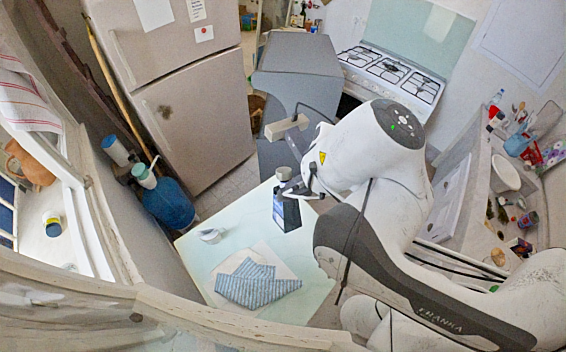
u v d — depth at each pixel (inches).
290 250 29.79
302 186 14.23
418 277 5.41
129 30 23.40
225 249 29.73
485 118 42.26
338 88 30.84
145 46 27.13
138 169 37.88
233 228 31.70
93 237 17.83
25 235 17.80
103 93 44.16
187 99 40.74
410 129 6.85
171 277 32.73
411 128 6.90
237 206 33.93
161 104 36.70
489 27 32.61
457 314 4.13
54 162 16.58
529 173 30.93
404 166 7.29
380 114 6.93
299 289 26.52
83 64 37.05
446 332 4.63
